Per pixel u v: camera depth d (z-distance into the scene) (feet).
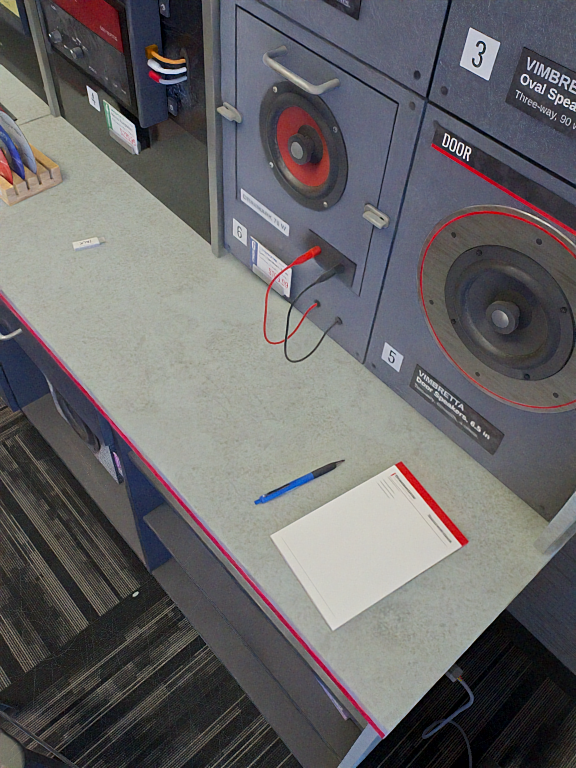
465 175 2.309
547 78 1.919
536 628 5.254
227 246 3.816
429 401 3.110
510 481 2.969
